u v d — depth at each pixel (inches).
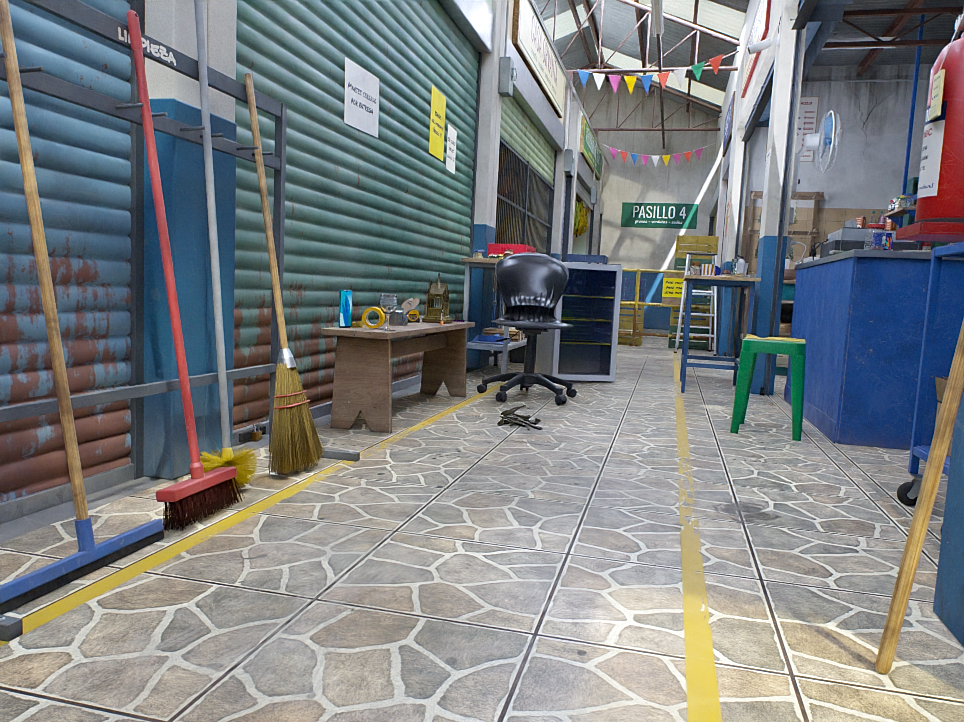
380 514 81.04
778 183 198.70
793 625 58.19
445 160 200.80
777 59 200.91
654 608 60.07
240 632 52.51
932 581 69.19
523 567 67.57
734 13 368.83
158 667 47.30
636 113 588.12
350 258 146.46
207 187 84.51
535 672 49.02
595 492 94.49
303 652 50.13
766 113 313.71
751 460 118.36
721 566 70.35
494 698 45.66
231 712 42.81
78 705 42.75
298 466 94.18
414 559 68.20
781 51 195.67
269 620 54.58
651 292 597.45
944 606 59.99
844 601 63.44
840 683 49.58
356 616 55.95
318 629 53.55
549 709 44.75
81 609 54.84
